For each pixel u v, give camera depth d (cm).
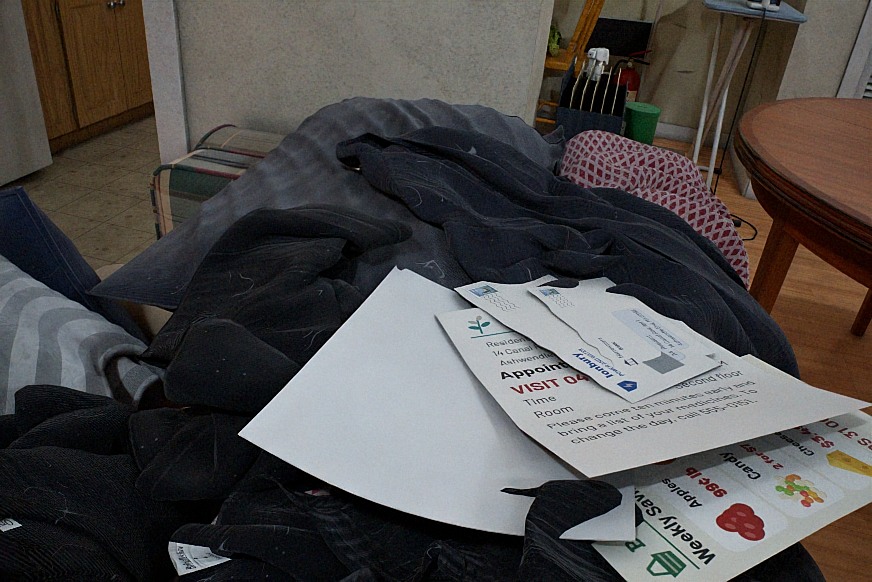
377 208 78.0
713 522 37.8
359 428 44.8
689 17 355.5
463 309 65.2
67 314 67.3
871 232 102.2
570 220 78.6
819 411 43.2
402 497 39.9
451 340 59.0
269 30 129.6
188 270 69.6
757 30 348.8
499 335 59.2
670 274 66.1
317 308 58.0
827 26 273.3
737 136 144.7
